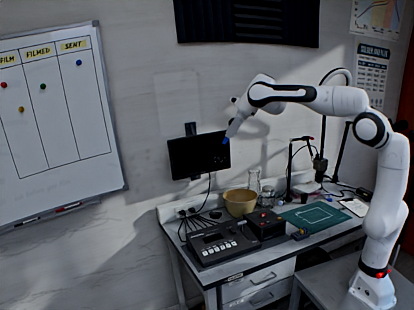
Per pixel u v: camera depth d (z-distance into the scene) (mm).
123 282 1622
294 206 1495
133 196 1379
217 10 1013
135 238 1508
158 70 1102
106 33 924
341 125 1692
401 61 1603
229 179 1563
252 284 1163
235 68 1229
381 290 918
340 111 769
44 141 1044
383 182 771
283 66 1312
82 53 919
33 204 1159
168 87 1163
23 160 1042
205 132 1357
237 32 1114
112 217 1388
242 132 1439
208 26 1047
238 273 1073
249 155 1533
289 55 1287
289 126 1536
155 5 929
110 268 1536
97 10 857
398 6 1346
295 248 1168
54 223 1268
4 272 1262
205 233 1201
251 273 1124
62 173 1152
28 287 1368
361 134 708
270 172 1655
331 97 757
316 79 1430
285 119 1500
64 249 1359
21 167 1052
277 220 1218
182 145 1224
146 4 914
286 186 1674
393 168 725
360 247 2357
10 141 974
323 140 1481
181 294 1758
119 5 878
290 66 1326
